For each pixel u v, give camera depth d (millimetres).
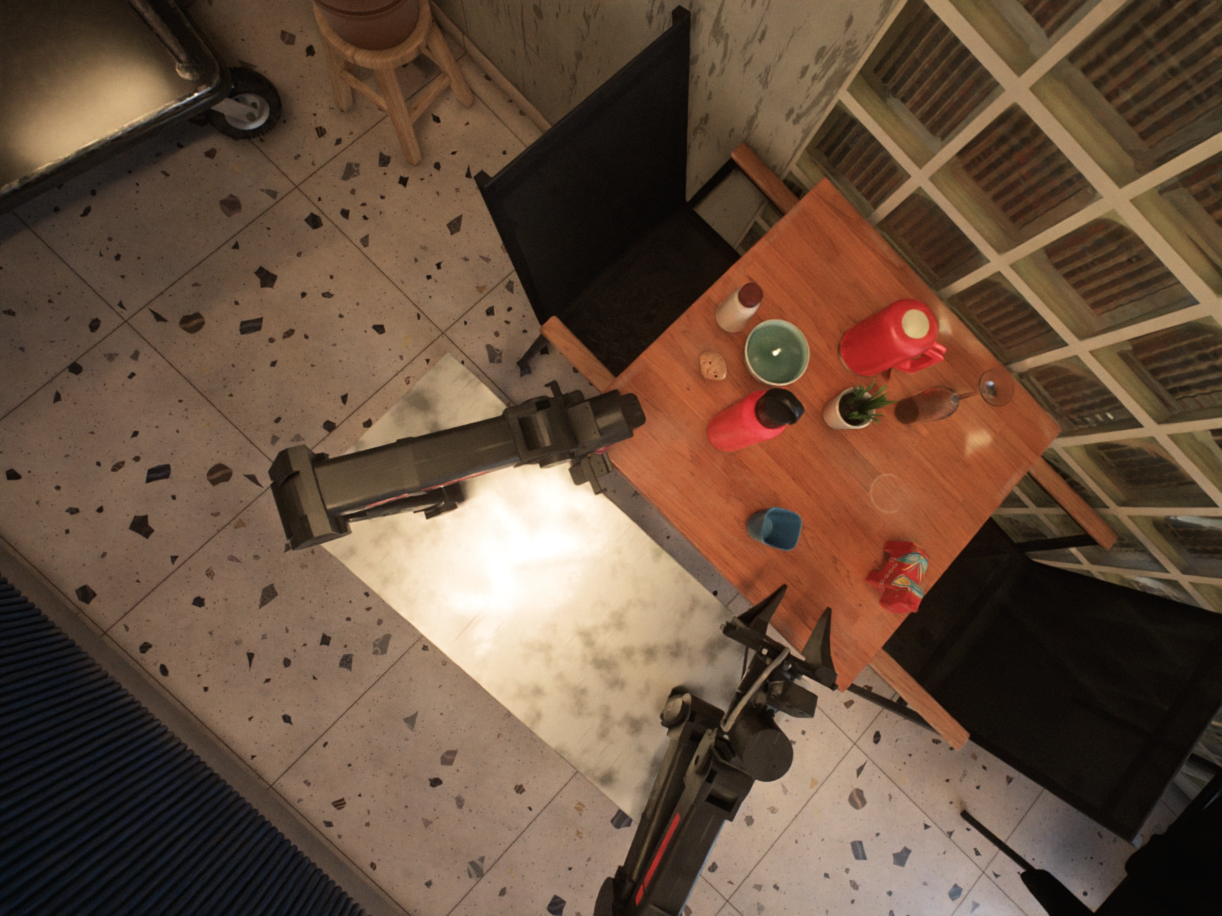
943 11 733
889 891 1726
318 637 1549
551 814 1601
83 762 1163
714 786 698
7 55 1285
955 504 1044
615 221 1206
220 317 1578
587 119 927
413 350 1648
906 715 1302
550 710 937
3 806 994
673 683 970
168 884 1105
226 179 1610
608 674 955
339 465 518
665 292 1329
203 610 1513
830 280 1044
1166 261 758
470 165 1717
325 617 1556
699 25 1028
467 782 1575
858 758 1746
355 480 521
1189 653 1061
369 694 1557
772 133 1091
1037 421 1084
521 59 1551
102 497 1500
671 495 967
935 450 1047
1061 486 1185
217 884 1184
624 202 1181
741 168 1146
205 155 1607
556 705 939
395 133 1691
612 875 1612
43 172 1278
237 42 1645
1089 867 1830
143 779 1238
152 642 1490
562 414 603
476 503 946
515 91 1693
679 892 693
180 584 1510
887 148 938
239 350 1579
